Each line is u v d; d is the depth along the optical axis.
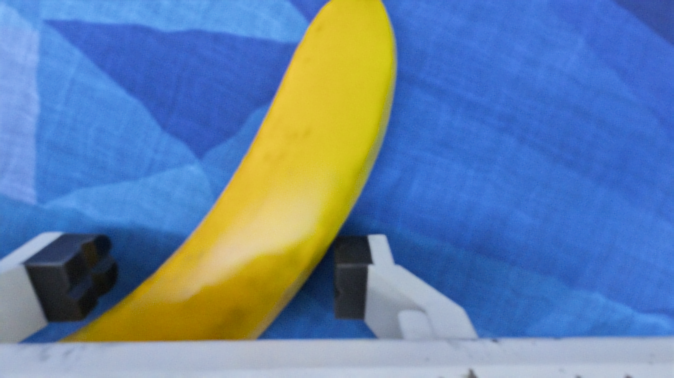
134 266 0.104
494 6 0.103
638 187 0.110
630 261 0.112
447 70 0.104
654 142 0.109
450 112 0.105
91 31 0.098
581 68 0.106
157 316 0.076
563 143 0.108
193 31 0.099
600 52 0.106
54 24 0.097
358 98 0.075
